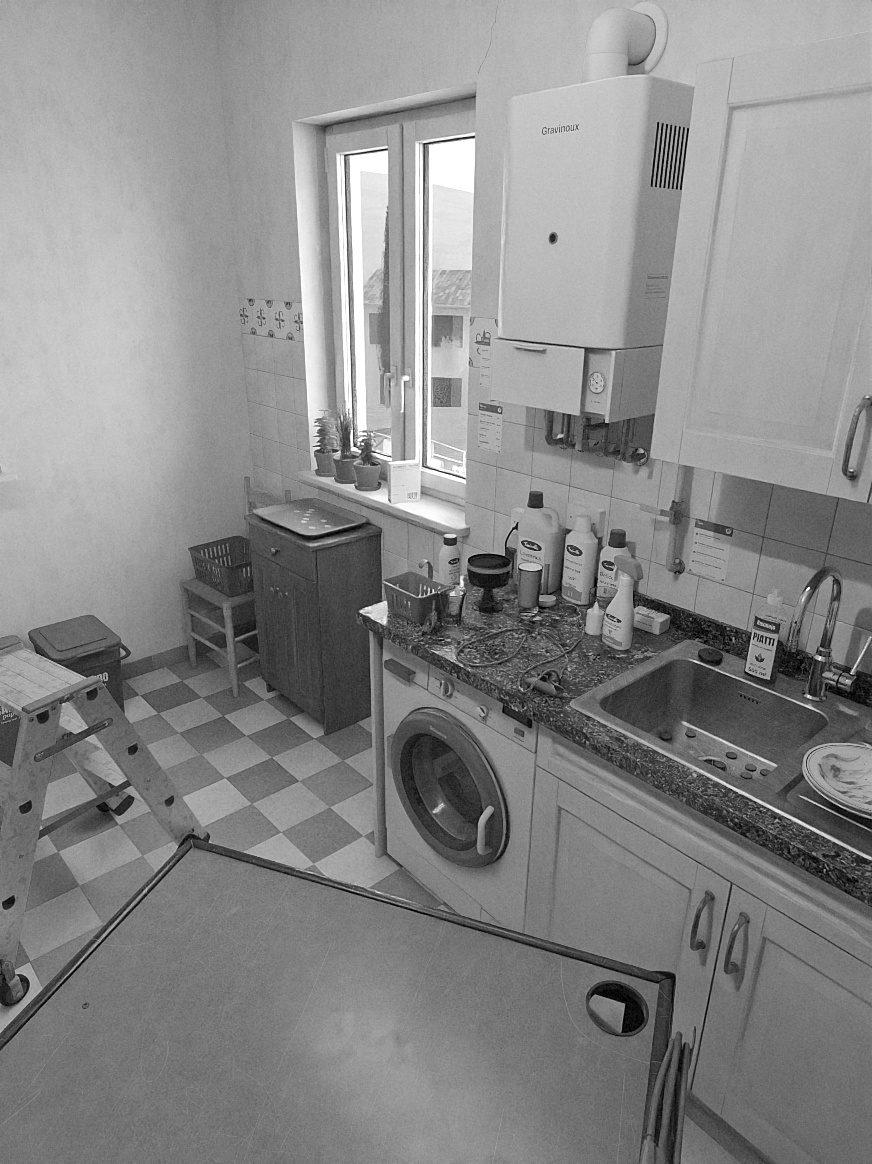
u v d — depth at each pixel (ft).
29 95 8.931
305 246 9.919
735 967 5.022
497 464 8.181
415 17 7.522
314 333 10.371
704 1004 5.330
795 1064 4.889
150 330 10.578
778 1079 5.020
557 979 2.917
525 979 2.915
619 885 5.666
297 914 3.194
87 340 10.089
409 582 7.345
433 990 2.869
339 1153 2.349
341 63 8.448
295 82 9.106
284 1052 2.643
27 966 7.064
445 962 2.982
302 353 10.392
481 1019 2.762
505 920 6.995
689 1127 5.813
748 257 4.668
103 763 8.298
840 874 4.181
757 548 6.239
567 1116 2.455
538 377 6.397
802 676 6.111
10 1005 6.655
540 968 2.961
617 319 5.782
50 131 9.164
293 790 9.415
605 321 5.812
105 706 6.922
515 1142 2.382
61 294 9.735
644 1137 2.387
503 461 8.105
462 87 7.417
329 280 10.288
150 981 2.897
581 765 5.649
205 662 12.372
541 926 6.479
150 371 10.738
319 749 10.206
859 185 4.148
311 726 10.707
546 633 6.768
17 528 10.196
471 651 6.441
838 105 4.144
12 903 6.628
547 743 5.857
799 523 5.935
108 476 10.779
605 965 2.964
